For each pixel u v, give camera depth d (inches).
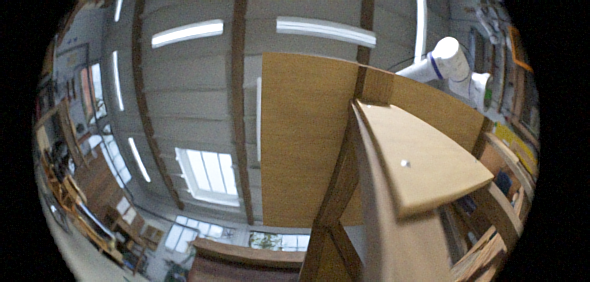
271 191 18.97
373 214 3.33
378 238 2.59
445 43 15.76
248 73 97.71
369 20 71.29
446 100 12.48
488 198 2.52
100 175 46.53
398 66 90.04
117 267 26.04
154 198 170.14
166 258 103.03
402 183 3.28
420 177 3.45
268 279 44.94
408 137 5.86
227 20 78.15
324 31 74.37
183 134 120.27
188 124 115.70
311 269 14.05
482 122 13.10
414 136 6.04
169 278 54.71
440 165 3.97
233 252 46.14
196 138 121.47
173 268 83.78
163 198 170.77
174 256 109.26
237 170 136.29
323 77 12.60
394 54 86.28
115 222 42.06
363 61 84.37
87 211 13.86
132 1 53.51
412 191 3.00
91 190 36.38
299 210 20.79
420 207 2.74
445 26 64.15
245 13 76.40
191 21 78.03
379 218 2.93
